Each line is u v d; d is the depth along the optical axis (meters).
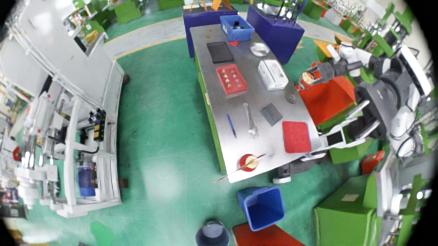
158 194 1.223
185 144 1.440
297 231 0.993
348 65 0.323
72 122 0.698
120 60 2.061
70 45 0.615
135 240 0.968
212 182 1.284
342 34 3.272
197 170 1.332
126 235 0.980
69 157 0.597
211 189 1.255
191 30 0.992
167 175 1.307
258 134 0.613
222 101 0.699
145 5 3.387
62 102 0.689
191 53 1.714
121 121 1.551
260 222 0.771
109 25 3.005
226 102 0.697
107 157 1.111
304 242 0.907
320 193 1.152
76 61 0.748
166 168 1.336
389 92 0.079
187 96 1.676
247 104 0.686
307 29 2.704
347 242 0.416
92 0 1.741
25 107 1.954
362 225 0.343
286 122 0.646
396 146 0.112
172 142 1.448
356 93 0.151
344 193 0.896
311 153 0.803
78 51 0.751
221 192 1.242
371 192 0.408
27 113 0.314
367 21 3.547
